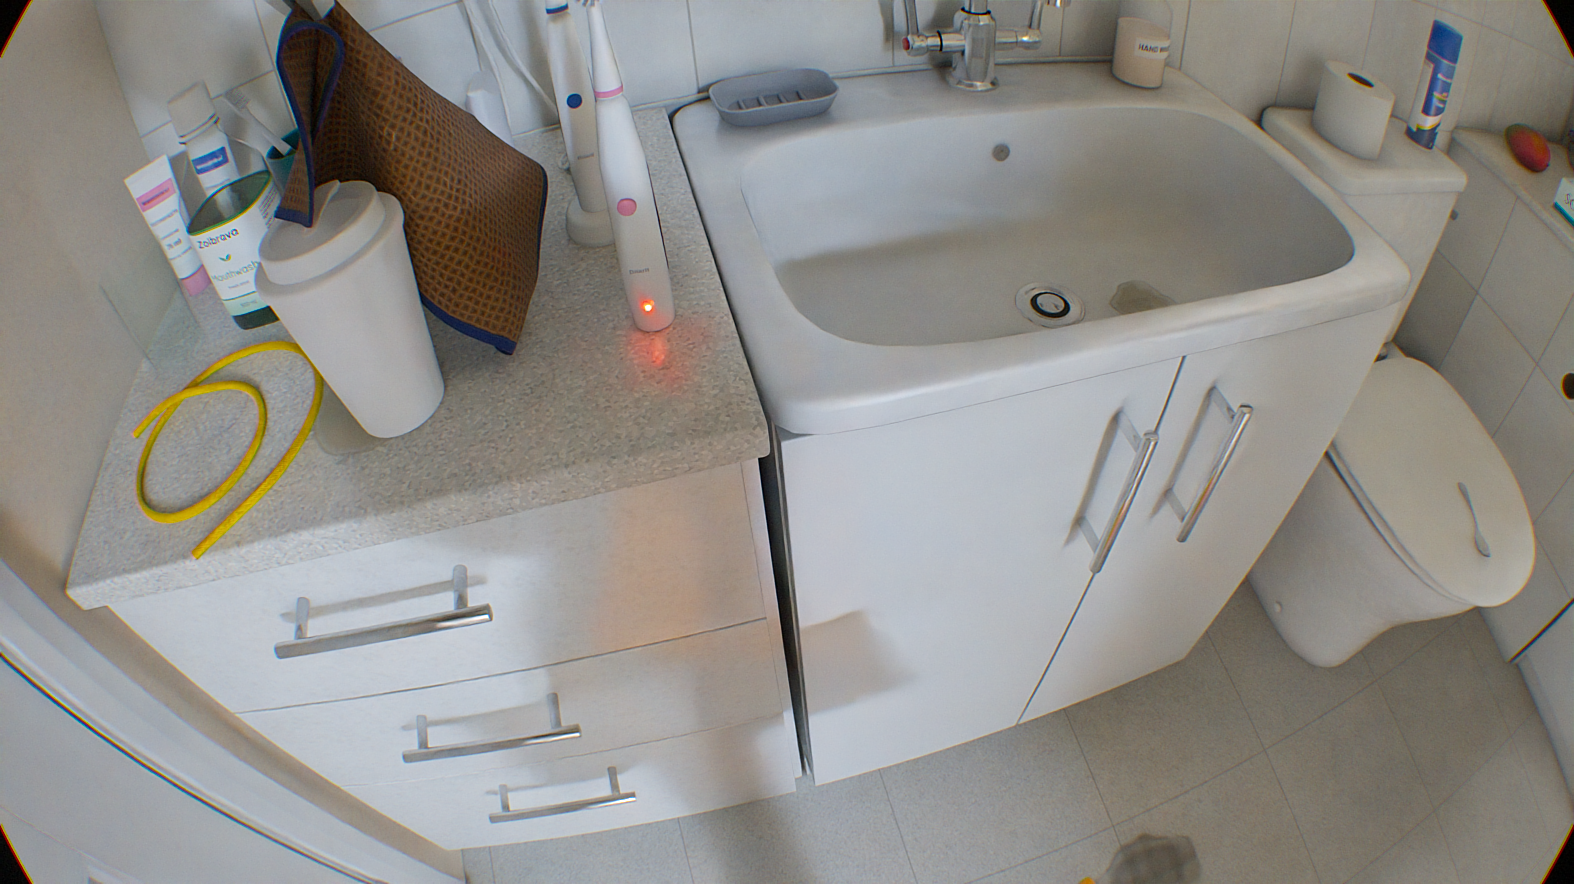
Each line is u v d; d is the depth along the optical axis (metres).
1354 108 0.735
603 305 0.520
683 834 1.061
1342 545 0.931
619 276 0.540
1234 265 0.716
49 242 0.398
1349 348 0.573
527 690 0.626
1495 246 0.949
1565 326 0.807
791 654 0.804
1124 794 1.043
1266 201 0.670
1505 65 0.849
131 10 0.439
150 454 0.462
